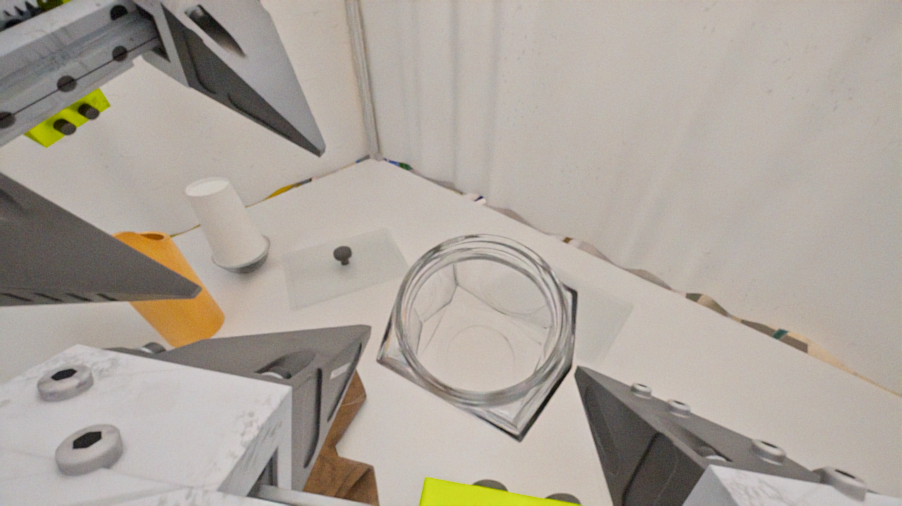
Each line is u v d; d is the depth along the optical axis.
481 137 0.730
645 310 0.549
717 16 0.387
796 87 0.376
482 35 0.604
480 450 0.386
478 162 0.771
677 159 0.484
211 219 0.511
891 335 0.422
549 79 0.556
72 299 0.093
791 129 0.395
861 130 0.364
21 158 0.497
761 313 0.519
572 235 0.692
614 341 0.502
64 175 0.542
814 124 0.387
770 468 0.069
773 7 0.363
